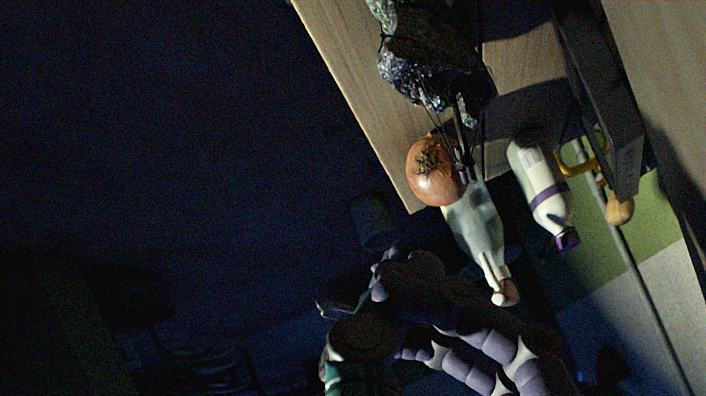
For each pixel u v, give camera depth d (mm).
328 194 1663
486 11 263
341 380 59
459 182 360
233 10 842
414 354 84
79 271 1367
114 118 954
